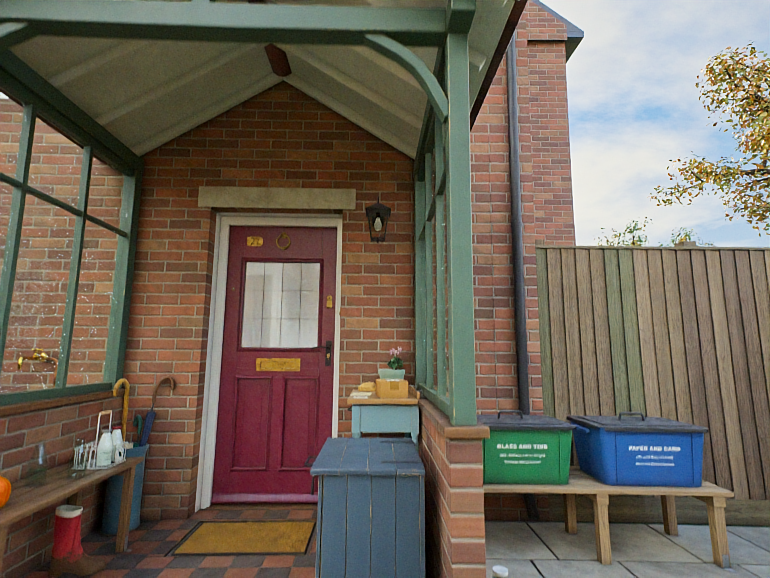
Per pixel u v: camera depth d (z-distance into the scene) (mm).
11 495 1792
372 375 2851
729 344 2943
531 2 5601
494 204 3038
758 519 2774
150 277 2927
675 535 2569
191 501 2758
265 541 2388
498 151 3099
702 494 2234
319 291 3176
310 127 3109
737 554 2358
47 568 2117
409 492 1574
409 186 3053
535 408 2831
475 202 3043
